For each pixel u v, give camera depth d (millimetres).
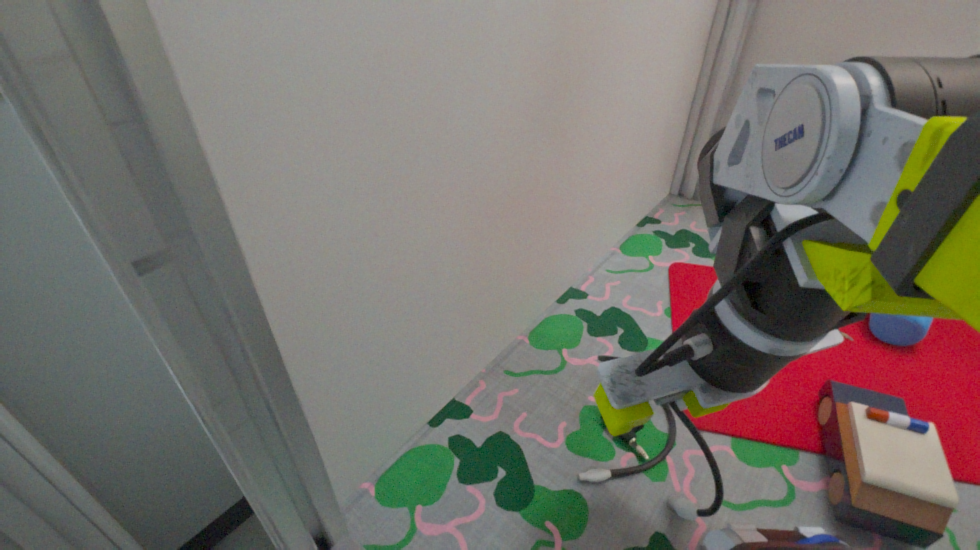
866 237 153
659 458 443
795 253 199
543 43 388
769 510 412
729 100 754
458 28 310
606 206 636
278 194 255
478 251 432
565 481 432
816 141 160
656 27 543
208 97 211
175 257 195
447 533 397
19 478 564
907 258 129
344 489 411
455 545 389
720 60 708
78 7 145
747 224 219
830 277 184
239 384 245
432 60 303
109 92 158
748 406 491
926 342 562
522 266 512
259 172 242
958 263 117
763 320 232
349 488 417
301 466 293
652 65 576
